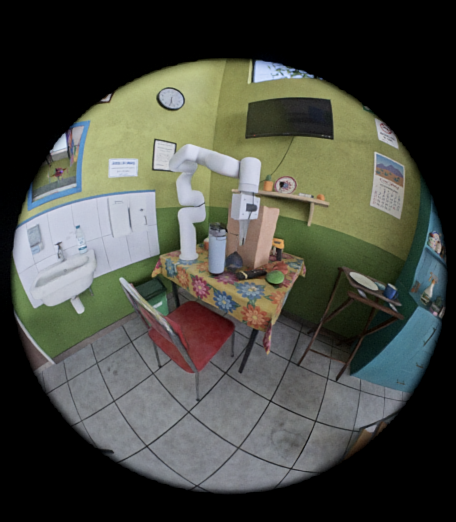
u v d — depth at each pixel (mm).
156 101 456
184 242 777
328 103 303
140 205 827
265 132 717
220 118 946
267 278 631
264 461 316
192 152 461
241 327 1315
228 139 1045
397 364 425
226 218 1479
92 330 843
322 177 776
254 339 652
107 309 955
